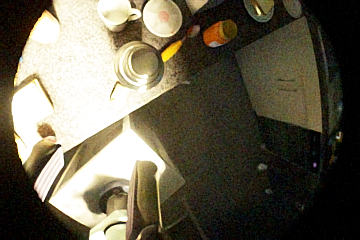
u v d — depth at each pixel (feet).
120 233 1.240
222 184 6.297
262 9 1.712
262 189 7.561
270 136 5.617
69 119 1.307
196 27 1.556
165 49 1.510
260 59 4.178
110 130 3.566
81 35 1.217
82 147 3.204
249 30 1.839
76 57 1.238
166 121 4.818
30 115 1.104
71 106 1.295
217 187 6.223
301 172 5.204
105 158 1.778
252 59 4.445
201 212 6.202
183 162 5.347
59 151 0.209
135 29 1.372
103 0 1.026
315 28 2.424
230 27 1.348
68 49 1.200
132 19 1.271
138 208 0.177
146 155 1.965
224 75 5.288
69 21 1.154
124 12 1.259
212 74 5.106
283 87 3.985
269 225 9.110
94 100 1.361
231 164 6.248
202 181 5.846
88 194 1.773
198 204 6.032
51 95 1.214
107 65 1.346
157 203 0.194
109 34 1.300
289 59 3.376
